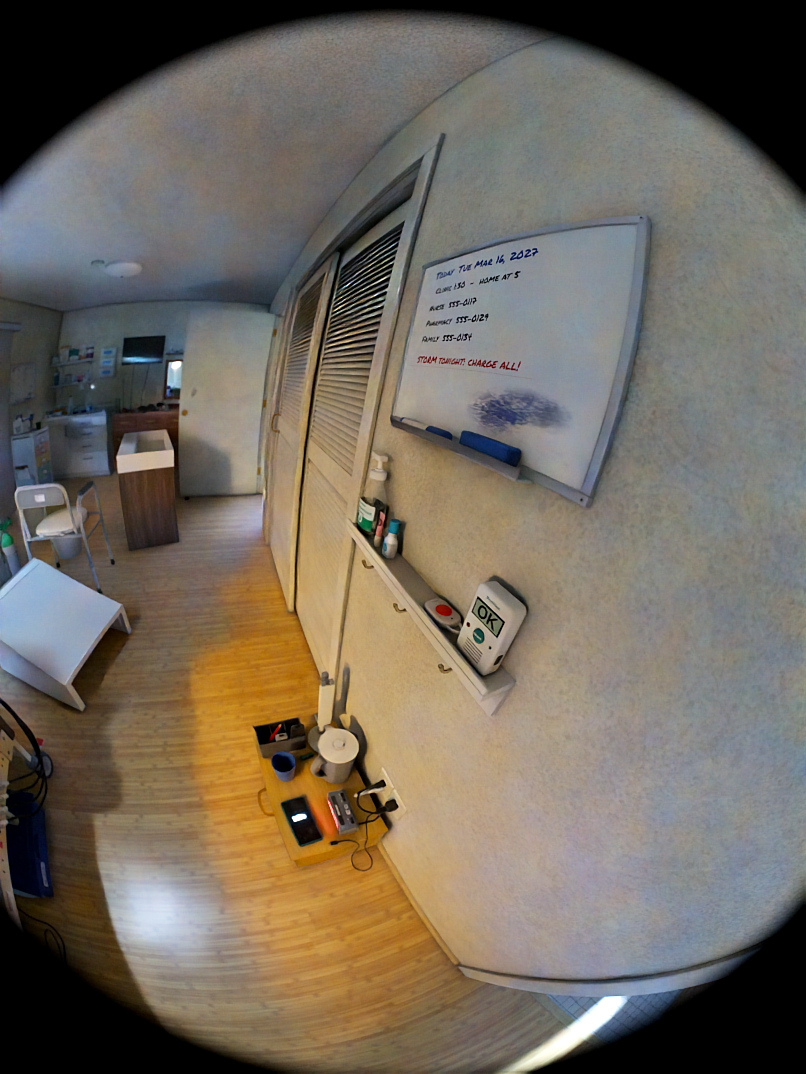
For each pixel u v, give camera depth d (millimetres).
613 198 156
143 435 2409
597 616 279
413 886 661
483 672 367
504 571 391
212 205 908
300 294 1628
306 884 657
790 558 116
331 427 1180
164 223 949
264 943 404
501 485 387
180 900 433
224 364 2616
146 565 1929
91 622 1111
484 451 359
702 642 183
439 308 442
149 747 911
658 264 157
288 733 883
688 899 95
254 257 1813
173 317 2930
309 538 1519
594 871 220
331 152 610
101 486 2873
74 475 2889
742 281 93
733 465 155
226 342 2508
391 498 639
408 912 615
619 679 253
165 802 744
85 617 1105
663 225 129
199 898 473
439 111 298
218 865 618
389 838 785
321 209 1122
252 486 3408
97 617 1156
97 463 2990
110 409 2944
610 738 252
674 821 162
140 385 3166
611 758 247
